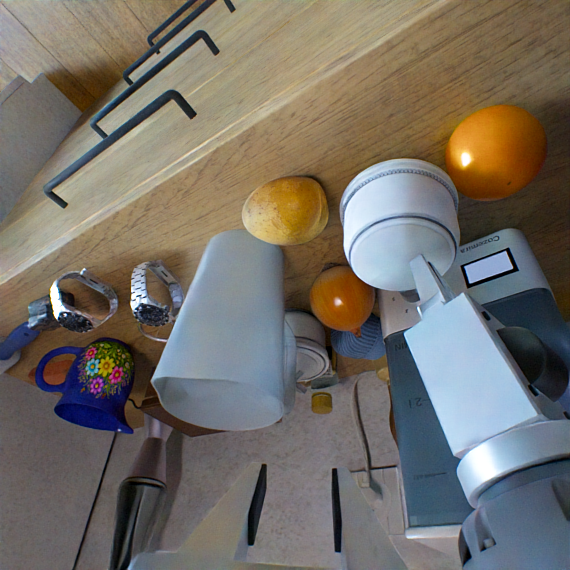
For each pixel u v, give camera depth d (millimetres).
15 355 665
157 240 478
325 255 484
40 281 549
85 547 863
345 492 137
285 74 384
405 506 561
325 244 470
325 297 453
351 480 145
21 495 794
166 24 906
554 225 432
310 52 380
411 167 326
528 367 207
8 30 1096
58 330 644
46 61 1153
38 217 667
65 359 718
